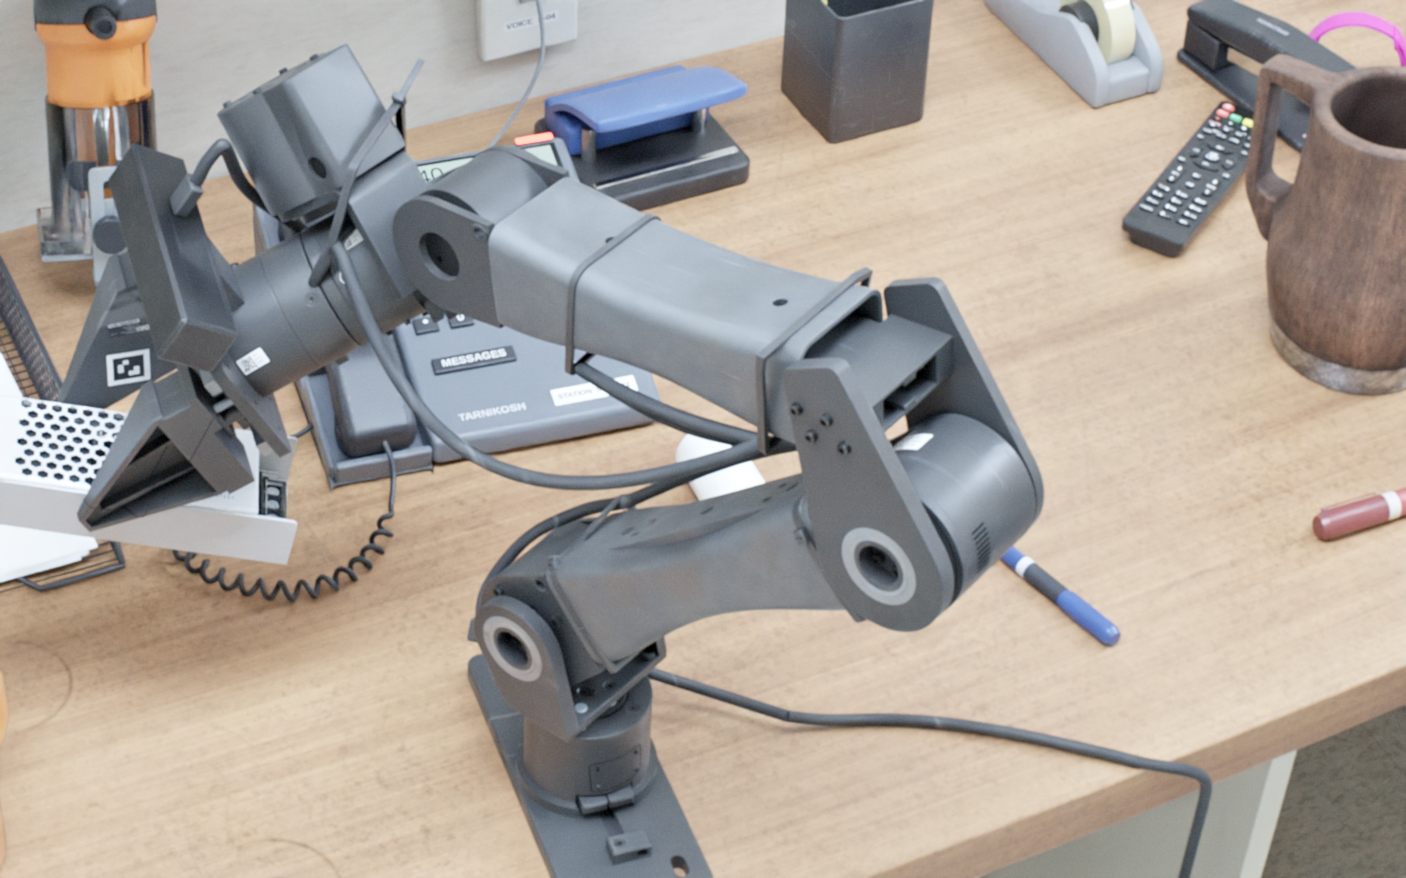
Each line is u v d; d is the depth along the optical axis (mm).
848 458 1132
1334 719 1489
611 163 1852
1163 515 1592
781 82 1935
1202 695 1478
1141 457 1632
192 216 1335
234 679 1513
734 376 1172
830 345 1166
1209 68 1941
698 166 1847
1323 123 1601
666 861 1389
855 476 1134
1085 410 1667
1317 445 1635
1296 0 2025
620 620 1312
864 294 1166
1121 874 1943
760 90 1944
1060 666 1500
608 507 1360
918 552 1129
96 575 1574
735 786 1441
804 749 1460
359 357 1633
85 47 1694
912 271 1779
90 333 1399
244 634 1540
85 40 1689
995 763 1446
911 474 1146
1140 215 1790
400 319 1351
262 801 1442
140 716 1492
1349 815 2354
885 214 1828
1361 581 1541
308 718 1489
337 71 1323
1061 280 1768
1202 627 1519
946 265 1783
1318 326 1644
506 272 1245
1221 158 1836
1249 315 1734
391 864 1407
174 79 1826
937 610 1137
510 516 1610
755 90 1944
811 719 1463
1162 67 1919
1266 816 1753
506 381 1661
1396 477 1609
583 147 1849
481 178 1276
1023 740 1454
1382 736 2426
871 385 1139
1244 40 1890
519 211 1252
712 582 1251
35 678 1516
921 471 1147
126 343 1402
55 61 1713
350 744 1473
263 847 1417
